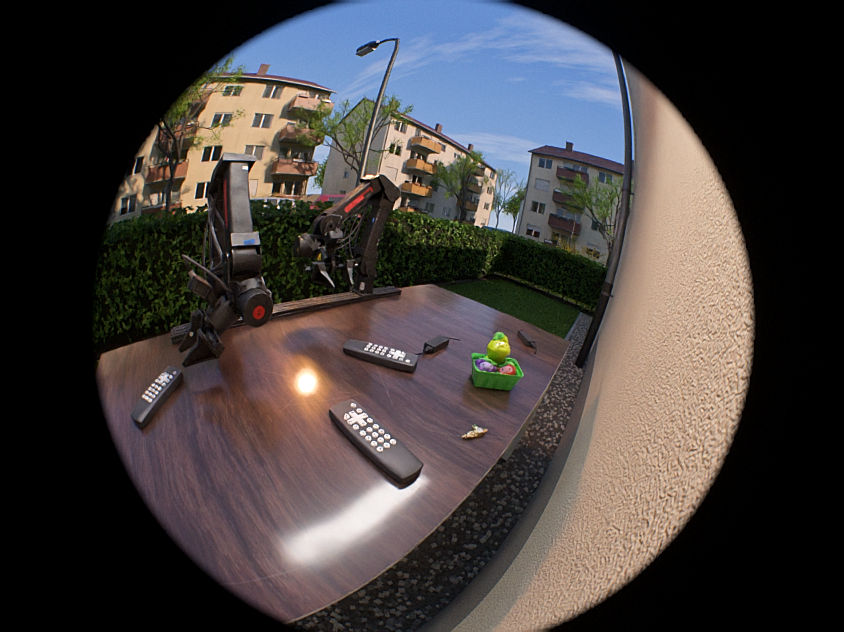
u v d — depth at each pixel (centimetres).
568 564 18.7
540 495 80.2
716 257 14.7
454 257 435.3
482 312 104.9
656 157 53.2
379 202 80.2
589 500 31.6
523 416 48.1
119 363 25.0
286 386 43.5
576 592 10.7
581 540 21.9
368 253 85.1
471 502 93.0
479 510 89.4
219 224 42.1
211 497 17.9
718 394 10.0
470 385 56.2
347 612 35.8
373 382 51.1
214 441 26.2
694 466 9.0
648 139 65.8
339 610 35.5
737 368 7.6
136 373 27.0
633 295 87.6
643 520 11.8
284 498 23.3
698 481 7.1
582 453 61.3
